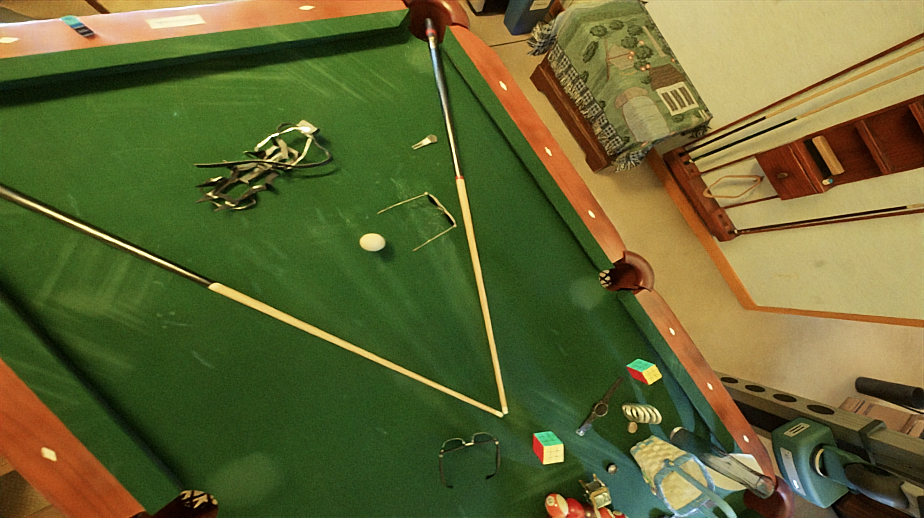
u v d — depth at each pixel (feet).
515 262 2.387
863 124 3.467
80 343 1.588
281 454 1.792
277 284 1.885
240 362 1.783
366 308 2.023
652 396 2.631
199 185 1.714
